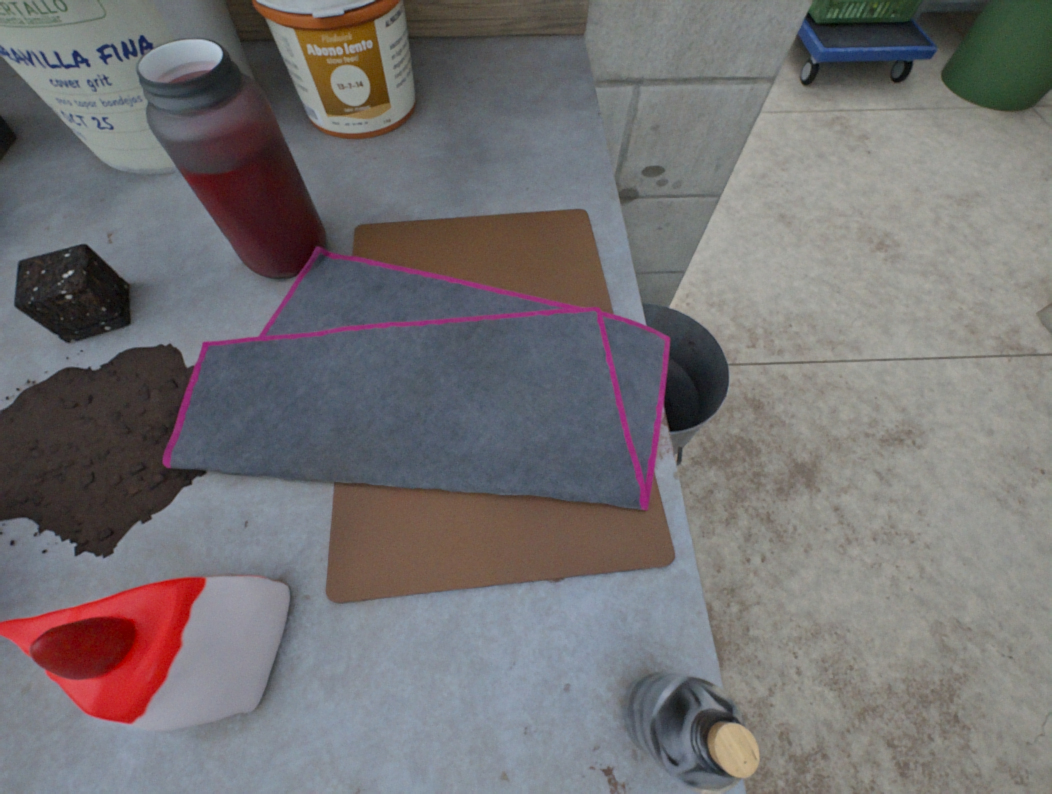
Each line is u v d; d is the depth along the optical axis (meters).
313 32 0.402
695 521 1.168
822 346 1.417
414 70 0.555
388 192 0.454
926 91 2.054
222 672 0.235
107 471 0.313
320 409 0.335
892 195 1.736
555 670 0.265
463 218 0.430
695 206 0.876
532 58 0.567
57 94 0.395
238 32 0.576
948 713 0.980
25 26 0.346
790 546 1.140
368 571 0.285
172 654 0.217
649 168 0.802
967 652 1.033
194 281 0.400
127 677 0.209
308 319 0.378
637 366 0.353
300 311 0.382
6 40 0.358
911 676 1.011
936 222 1.669
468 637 0.272
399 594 0.279
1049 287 1.527
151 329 0.376
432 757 0.246
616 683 0.262
